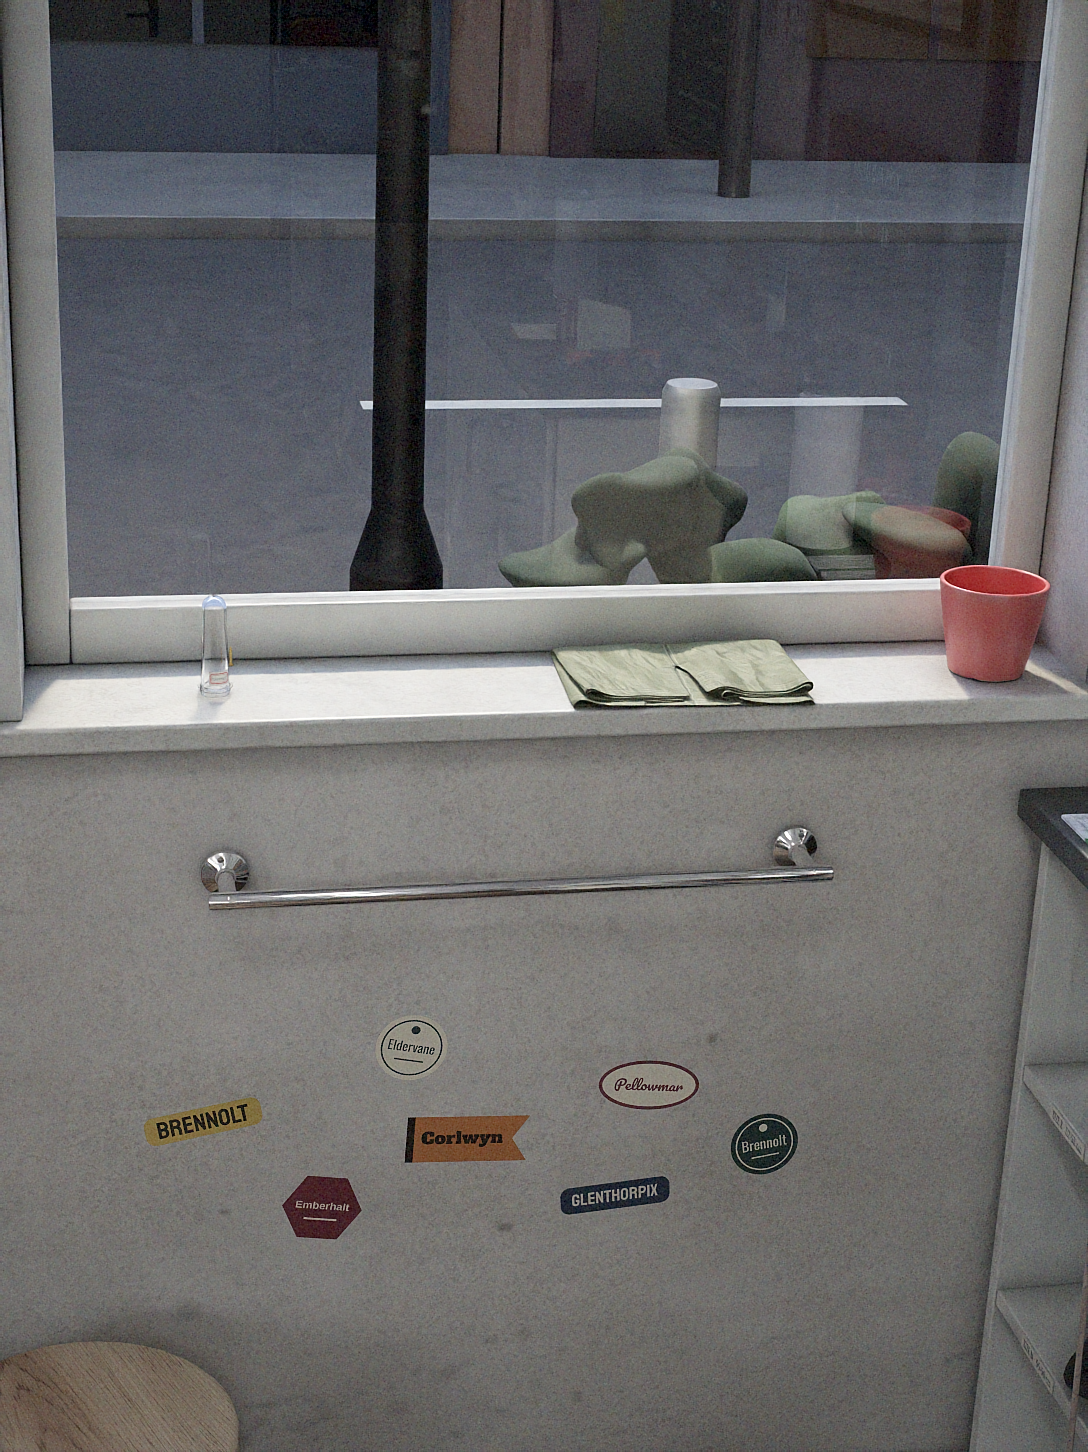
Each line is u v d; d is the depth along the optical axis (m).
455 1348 2.567
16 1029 2.340
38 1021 2.341
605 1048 2.471
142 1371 2.289
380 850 2.345
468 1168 2.491
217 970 2.357
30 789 2.255
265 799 2.303
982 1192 2.624
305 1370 2.542
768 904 2.447
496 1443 2.622
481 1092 2.462
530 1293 2.560
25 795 2.256
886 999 2.513
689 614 2.469
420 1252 2.517
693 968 2.457
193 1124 2.412
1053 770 2.454
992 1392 2.650
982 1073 2.569
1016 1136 2.534
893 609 2.510
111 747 2.218
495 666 2.405
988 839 2.468
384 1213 2.491
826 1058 2.525
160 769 2.272
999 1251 2.585
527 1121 2.484
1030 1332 2.527
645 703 2.314
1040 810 2.371
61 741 2.207
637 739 2.354
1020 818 2.466
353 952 2.378
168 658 2.381
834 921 2.468
